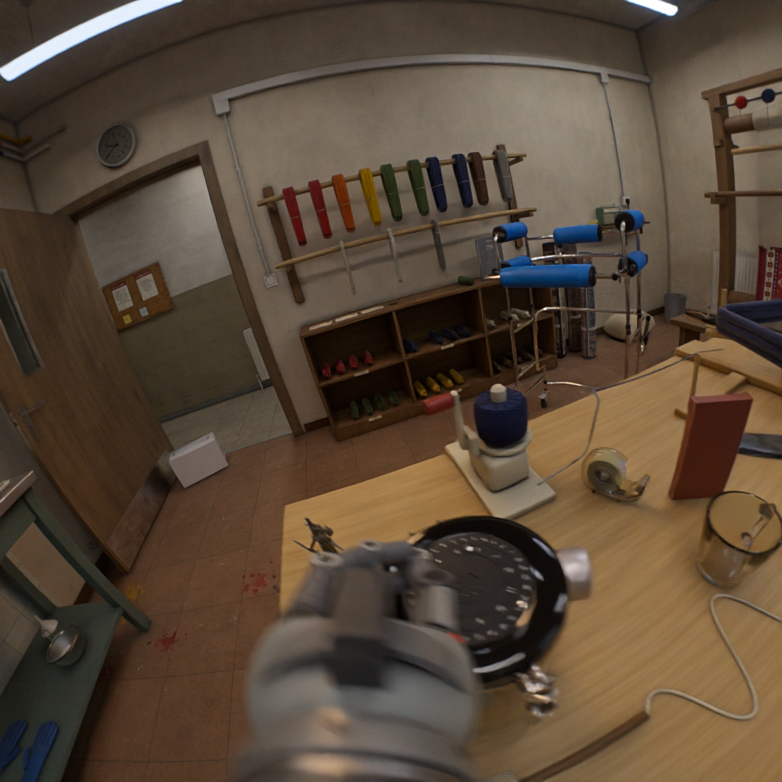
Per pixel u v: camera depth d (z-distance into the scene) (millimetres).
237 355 3573
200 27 1273
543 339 2556
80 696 620
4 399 950
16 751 404
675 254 2685
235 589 1275
